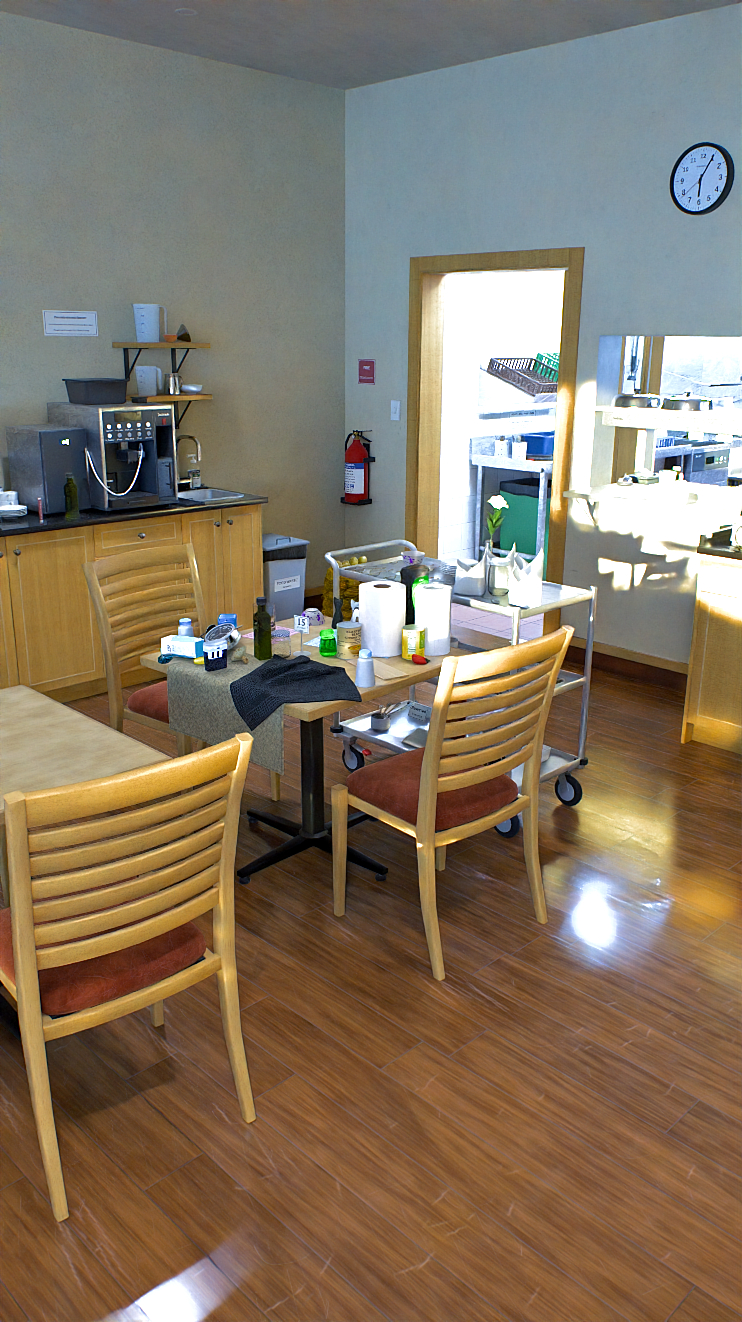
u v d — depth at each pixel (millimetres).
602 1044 2684
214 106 5586
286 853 3559
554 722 4927
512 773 3879
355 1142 2349
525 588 3575
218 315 5896
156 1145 2334
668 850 3706
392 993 2883
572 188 5244
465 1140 2359
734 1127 2406
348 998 2859
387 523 6672
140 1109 2442
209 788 2100
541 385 7249
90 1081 2532
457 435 7549
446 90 5659
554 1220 2147
